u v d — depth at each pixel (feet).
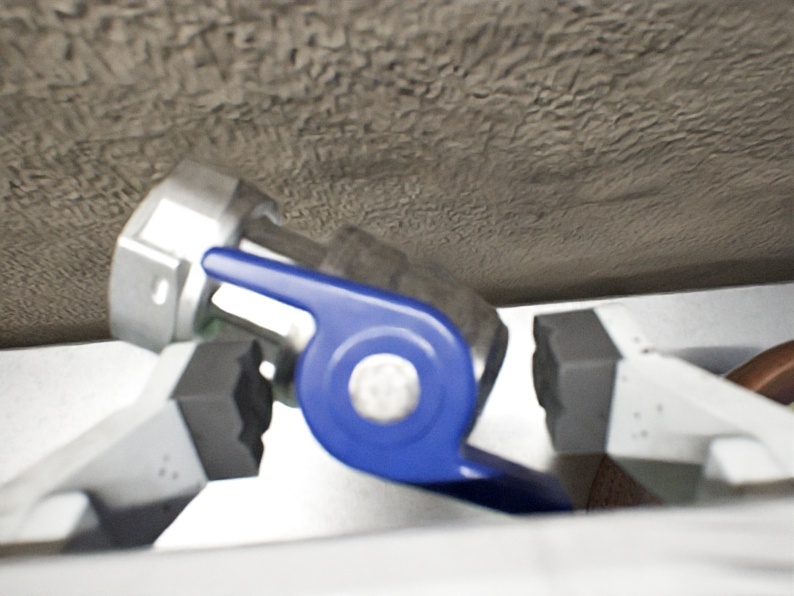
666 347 0.984
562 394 0.264
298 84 0.394
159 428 0.252
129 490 0.244
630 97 0.448
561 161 0.550
